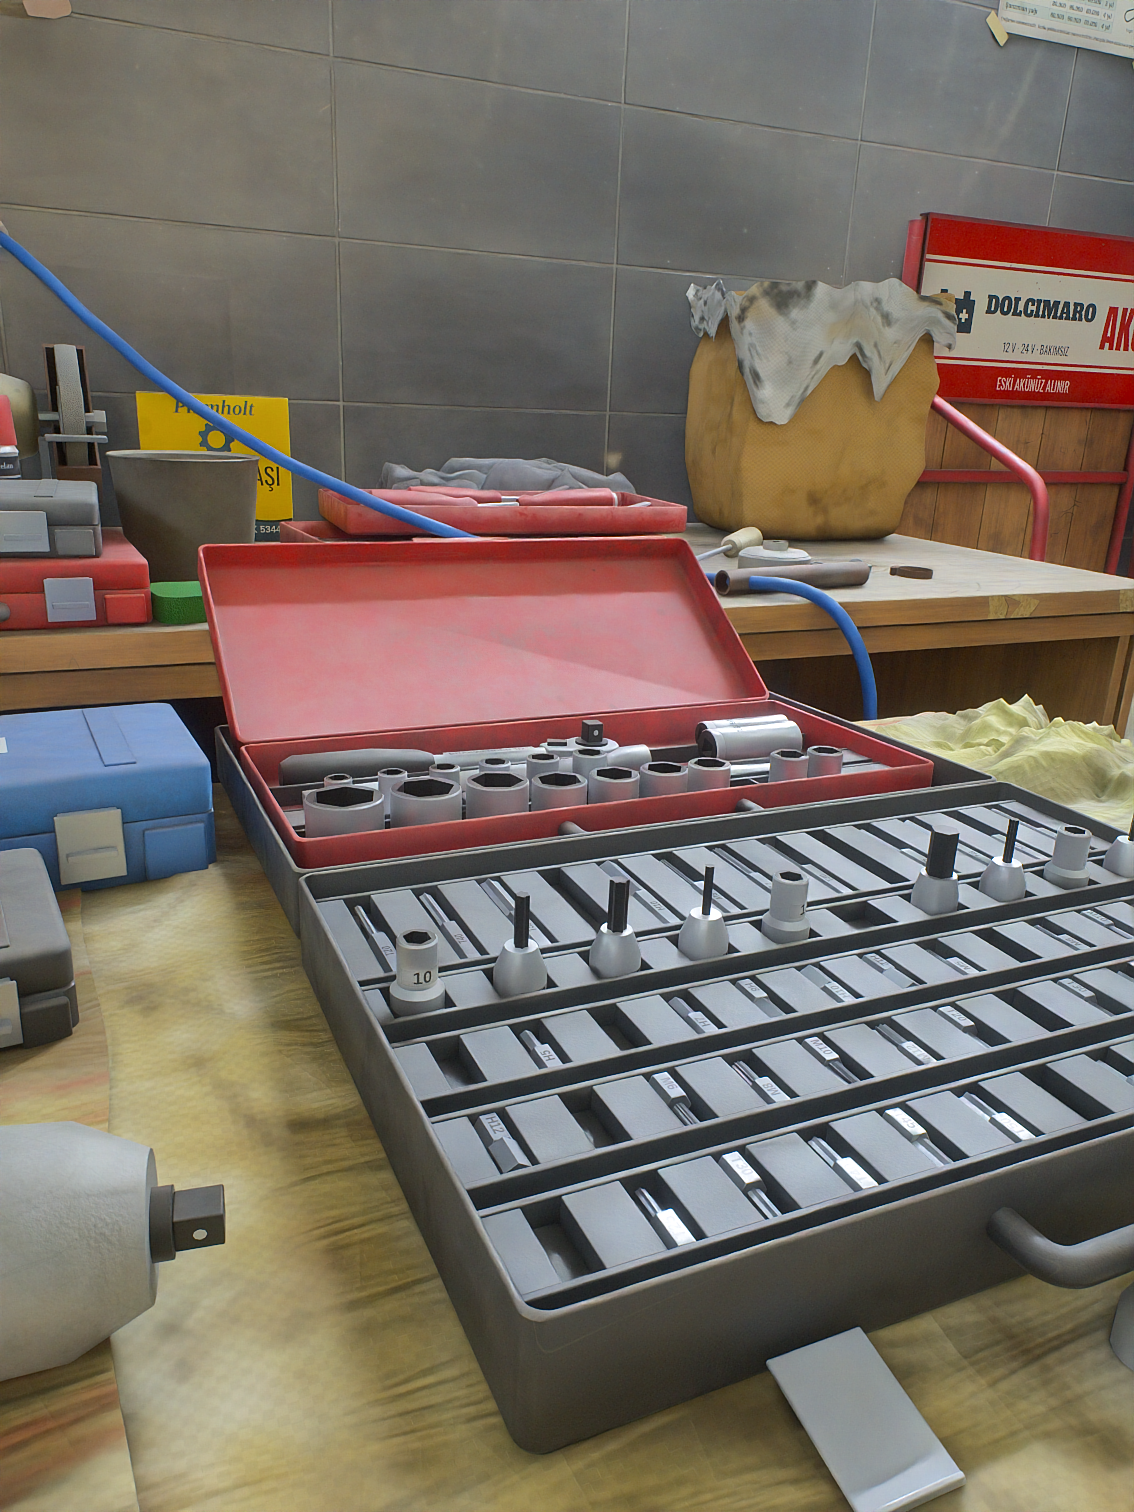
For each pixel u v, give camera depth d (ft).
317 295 4.938
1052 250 6.153
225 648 2.775
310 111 4.709
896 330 4.953
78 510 2.827
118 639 2.846
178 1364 1.093
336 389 5.092
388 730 2.661
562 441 5.609
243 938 1.888
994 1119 1.301
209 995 1.726
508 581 3.210
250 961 1.830
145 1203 1.052
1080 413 6.656
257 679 2.743
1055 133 6.225
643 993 1.531
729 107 5.431
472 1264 1.074
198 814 2.114
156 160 4.540
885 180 5.890
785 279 5.833
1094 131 6.325
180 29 4.439
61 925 1.629
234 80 4.565
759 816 2.135
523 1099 1.292
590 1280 1.034
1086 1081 1.379
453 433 5.372
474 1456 1.010
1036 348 6.316
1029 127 6.146
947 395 6.168
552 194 5.216
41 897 1.706
